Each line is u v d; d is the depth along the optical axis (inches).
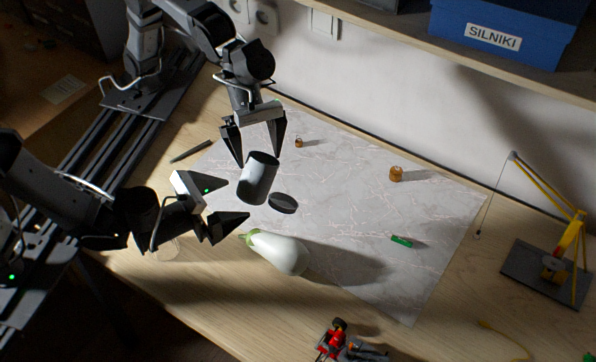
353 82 57.94
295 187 56.43
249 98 42.07
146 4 49.34
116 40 68.60
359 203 55.14
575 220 43.84
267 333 47.26
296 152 59.25
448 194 55.69
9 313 47.31
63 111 64.57
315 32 56.35
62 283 84.27
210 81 66.12
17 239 45.75
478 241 52.46
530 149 51.21
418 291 49.38
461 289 49.54
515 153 43.47
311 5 43.27
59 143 67.14
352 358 44.05
